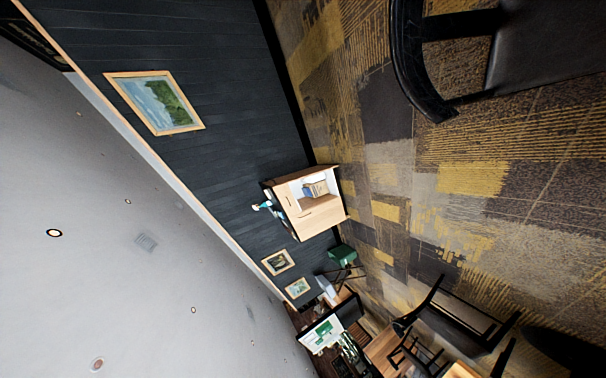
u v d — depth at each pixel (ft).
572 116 1.862
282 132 5.881
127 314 5.621
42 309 3.958
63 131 8.566
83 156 8.713
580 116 1.825
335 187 6.289
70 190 6.712
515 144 2.316
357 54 3.295
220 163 5.276
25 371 3.237
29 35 9.277
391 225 5.466
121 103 3.816
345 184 6.248
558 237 2.502
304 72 4.687
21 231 4.529
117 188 9.567
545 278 2.925
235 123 5.073
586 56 1.000
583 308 2.743
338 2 3.046
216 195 5.577
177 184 18.796
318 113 5.196
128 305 5.845
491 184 2.779
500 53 1.231
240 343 10.729
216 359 7.955
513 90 1.288
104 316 4.992
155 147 4.381
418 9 0.999
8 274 3.832
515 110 2.151
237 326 11.790
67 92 11.427
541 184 2.335
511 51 1.189
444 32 1.110
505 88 1.306
